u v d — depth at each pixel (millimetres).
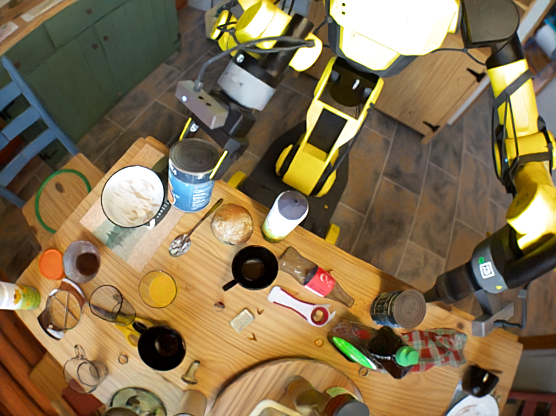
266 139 1685
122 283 565
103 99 1597
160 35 1767
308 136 828
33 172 1506
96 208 660
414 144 1686
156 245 617
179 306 544
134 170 675
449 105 1364
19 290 453
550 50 1879
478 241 1282
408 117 1625
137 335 490
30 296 480
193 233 642
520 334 884
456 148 1673
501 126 397
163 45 1850
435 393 385
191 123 485
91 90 1473
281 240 636
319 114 793
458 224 1357
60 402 544
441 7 368
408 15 410
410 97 1514
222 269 596
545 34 1904
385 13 439
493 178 1528
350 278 580
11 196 876
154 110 1793
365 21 482
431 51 470
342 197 1480
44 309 486
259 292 567
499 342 423
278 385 418
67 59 1221
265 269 588
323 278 534
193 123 487
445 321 492
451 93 1306
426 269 1223
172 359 462
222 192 703
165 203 677
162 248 618
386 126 1764
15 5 1042
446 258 1247
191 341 501
